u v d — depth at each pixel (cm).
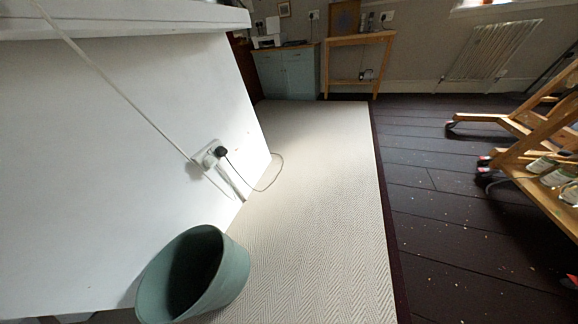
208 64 56.4
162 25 31.1
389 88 209.8
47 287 29.7
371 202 83.7
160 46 41.7
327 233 73.2
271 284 60.2
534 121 95.3
